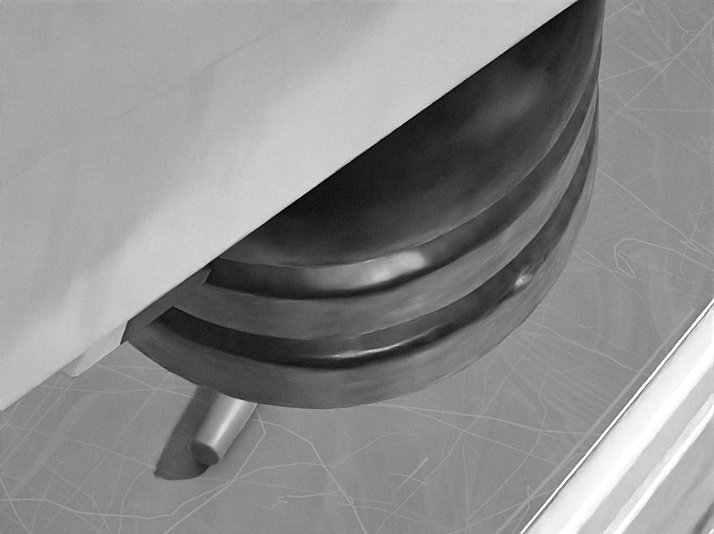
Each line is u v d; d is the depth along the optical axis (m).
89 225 0.081
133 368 0.417
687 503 0.554
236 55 0.076
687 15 0.518
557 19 0.155
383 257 0.174
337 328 0.187
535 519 0.398
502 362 0.427
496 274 0.201
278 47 0.079
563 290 0.444
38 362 0.094
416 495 0.400
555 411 0.418
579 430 0.415
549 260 0.208
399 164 0.152
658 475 0.493
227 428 0.398
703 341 0.440
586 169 0.205
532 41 0.153
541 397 0.421
